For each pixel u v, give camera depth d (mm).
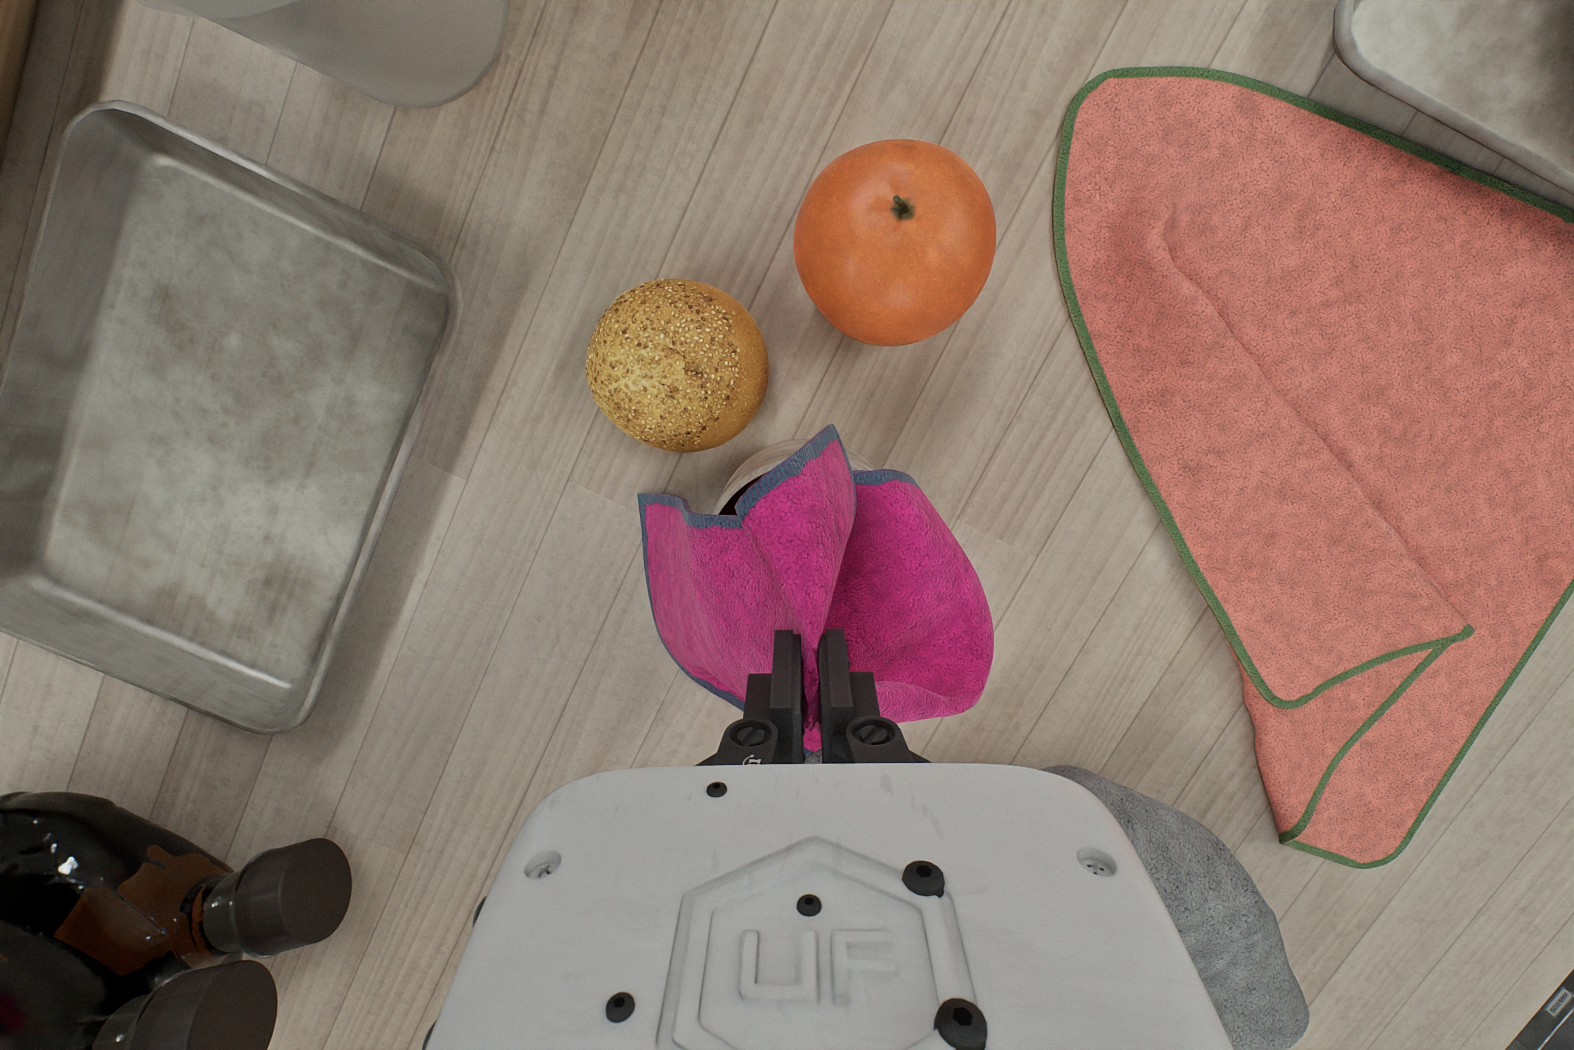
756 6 294
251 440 332
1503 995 387
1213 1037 85
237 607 349
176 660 346
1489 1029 391
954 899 101
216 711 336
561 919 101
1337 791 361
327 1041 403
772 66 298
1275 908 378
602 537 341
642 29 296
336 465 334
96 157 294
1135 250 297
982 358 322
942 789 121
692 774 127
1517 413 322
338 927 388
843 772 126
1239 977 331
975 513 336
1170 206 293
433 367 301
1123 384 320
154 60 301
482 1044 86
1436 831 367
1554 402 320
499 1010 90
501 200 310
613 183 309
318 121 305
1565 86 296
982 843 110
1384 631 338
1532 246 307
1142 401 320
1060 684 353
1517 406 321
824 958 94
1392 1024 391
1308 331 315
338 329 322
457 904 384
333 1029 401
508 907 104
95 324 319
